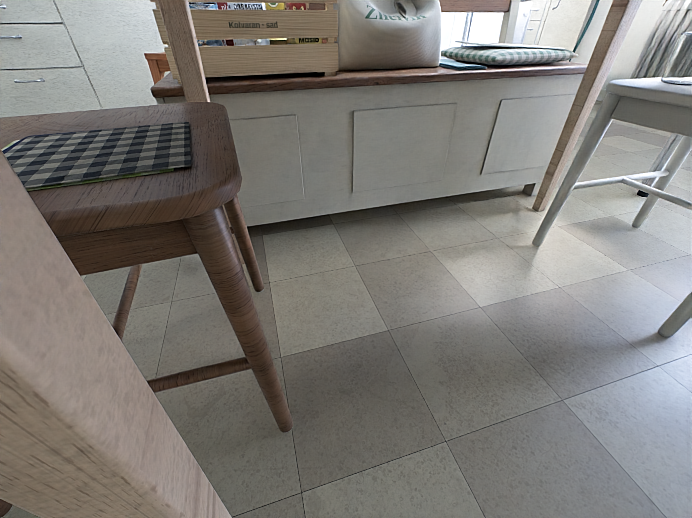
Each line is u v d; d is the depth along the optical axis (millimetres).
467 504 455
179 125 406
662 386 601
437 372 627
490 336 699
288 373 628
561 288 823
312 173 928
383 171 989
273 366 434
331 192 984
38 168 286
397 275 869
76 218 230
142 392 148
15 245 87
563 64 989
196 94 626
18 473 107
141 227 275
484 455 507
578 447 515
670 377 616
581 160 798
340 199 1008
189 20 557
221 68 721
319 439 528
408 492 467
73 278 110
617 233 1035
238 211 656
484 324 726
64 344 100
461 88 907
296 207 979
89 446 110
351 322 734
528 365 639
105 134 374
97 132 381
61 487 119
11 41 1672
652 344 679
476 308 767
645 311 756
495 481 478
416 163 1007
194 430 541
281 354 664
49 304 96
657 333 703
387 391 596
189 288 832
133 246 282
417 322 732
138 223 245
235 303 335
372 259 929
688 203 767
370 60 879
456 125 973
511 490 469
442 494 465
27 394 88
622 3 781
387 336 700
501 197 1253
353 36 835
